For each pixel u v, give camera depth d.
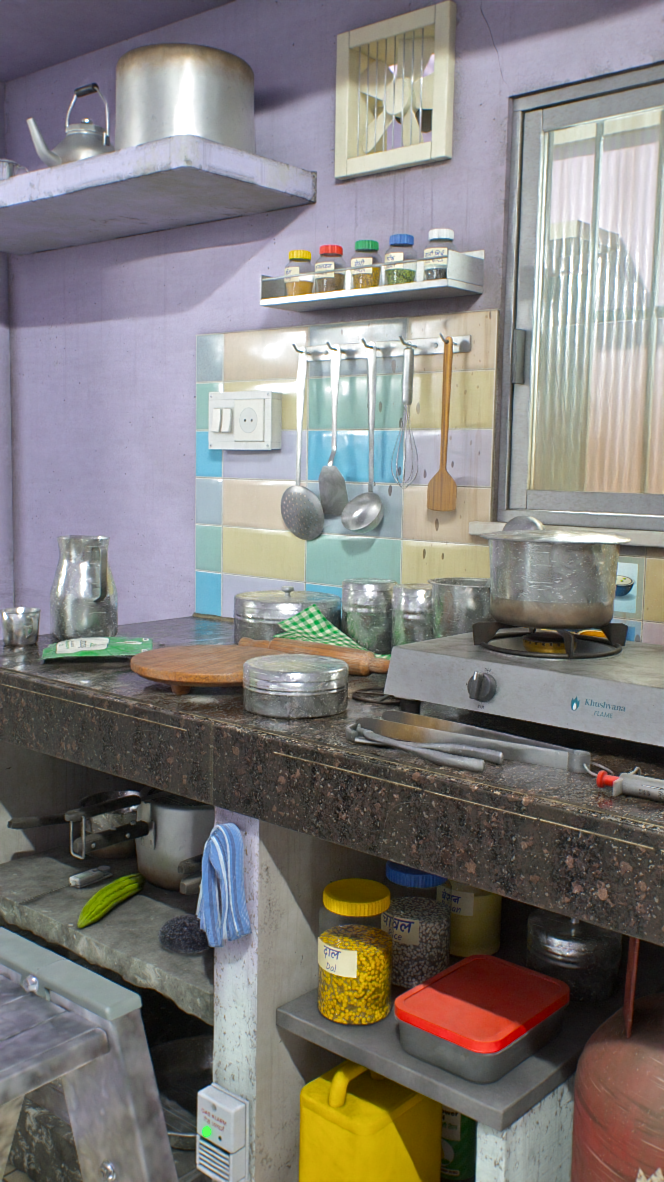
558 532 1.490
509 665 1.398
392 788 1.275
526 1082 1.339
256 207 2.188
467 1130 1.670
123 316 2.536
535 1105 1.341
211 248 2.336
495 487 1.932
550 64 1.801
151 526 2.527
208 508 2.385
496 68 1.865
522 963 1.654
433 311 1.984
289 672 1.475
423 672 1.477
